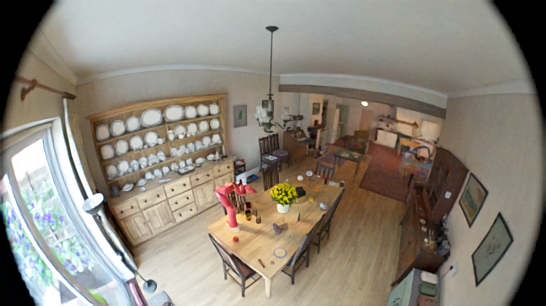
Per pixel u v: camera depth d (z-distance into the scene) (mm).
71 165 897
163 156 2728
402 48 1081
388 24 747
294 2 751
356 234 2824
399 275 1613
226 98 3581
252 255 1643
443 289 833
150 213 2384
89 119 1366
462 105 1461
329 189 2929
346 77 3581
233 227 1999
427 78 1723
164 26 873
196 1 642
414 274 1192
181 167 3005
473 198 962
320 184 3092
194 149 3128
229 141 4037
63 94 560
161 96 2422
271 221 2163
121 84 1756
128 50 1080
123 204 1938
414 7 406
